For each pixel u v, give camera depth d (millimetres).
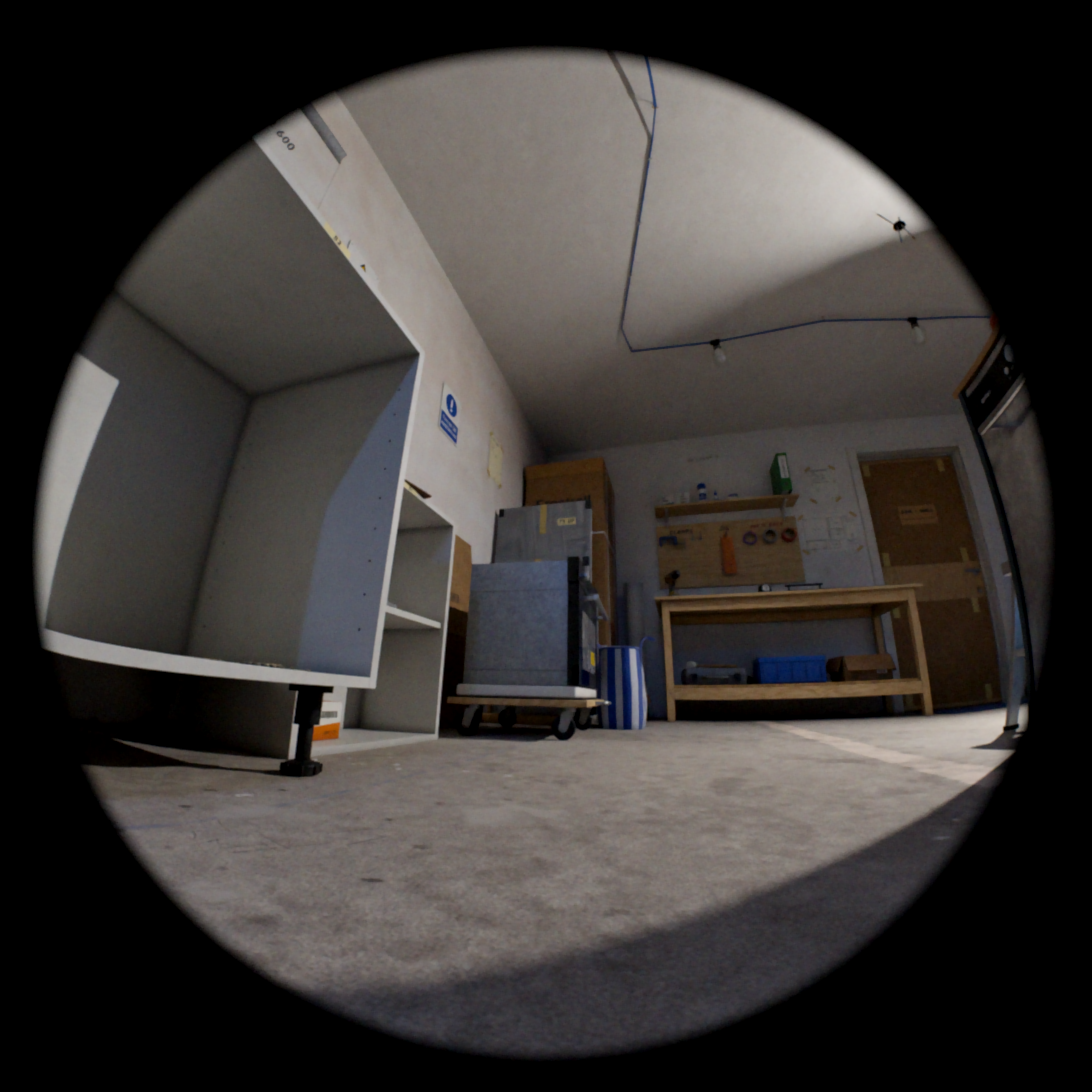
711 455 3755
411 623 1335
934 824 378
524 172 1809
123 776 470
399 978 183
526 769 846
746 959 199
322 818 444
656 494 3788
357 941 213
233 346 906
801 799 564
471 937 230
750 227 2002
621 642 3491
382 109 1502
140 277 690
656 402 3404
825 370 2943
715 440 3786
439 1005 164
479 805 552
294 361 962
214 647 861
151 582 823
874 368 2870
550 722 2147
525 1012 163
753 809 527
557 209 1981
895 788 574
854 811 479
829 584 3182
